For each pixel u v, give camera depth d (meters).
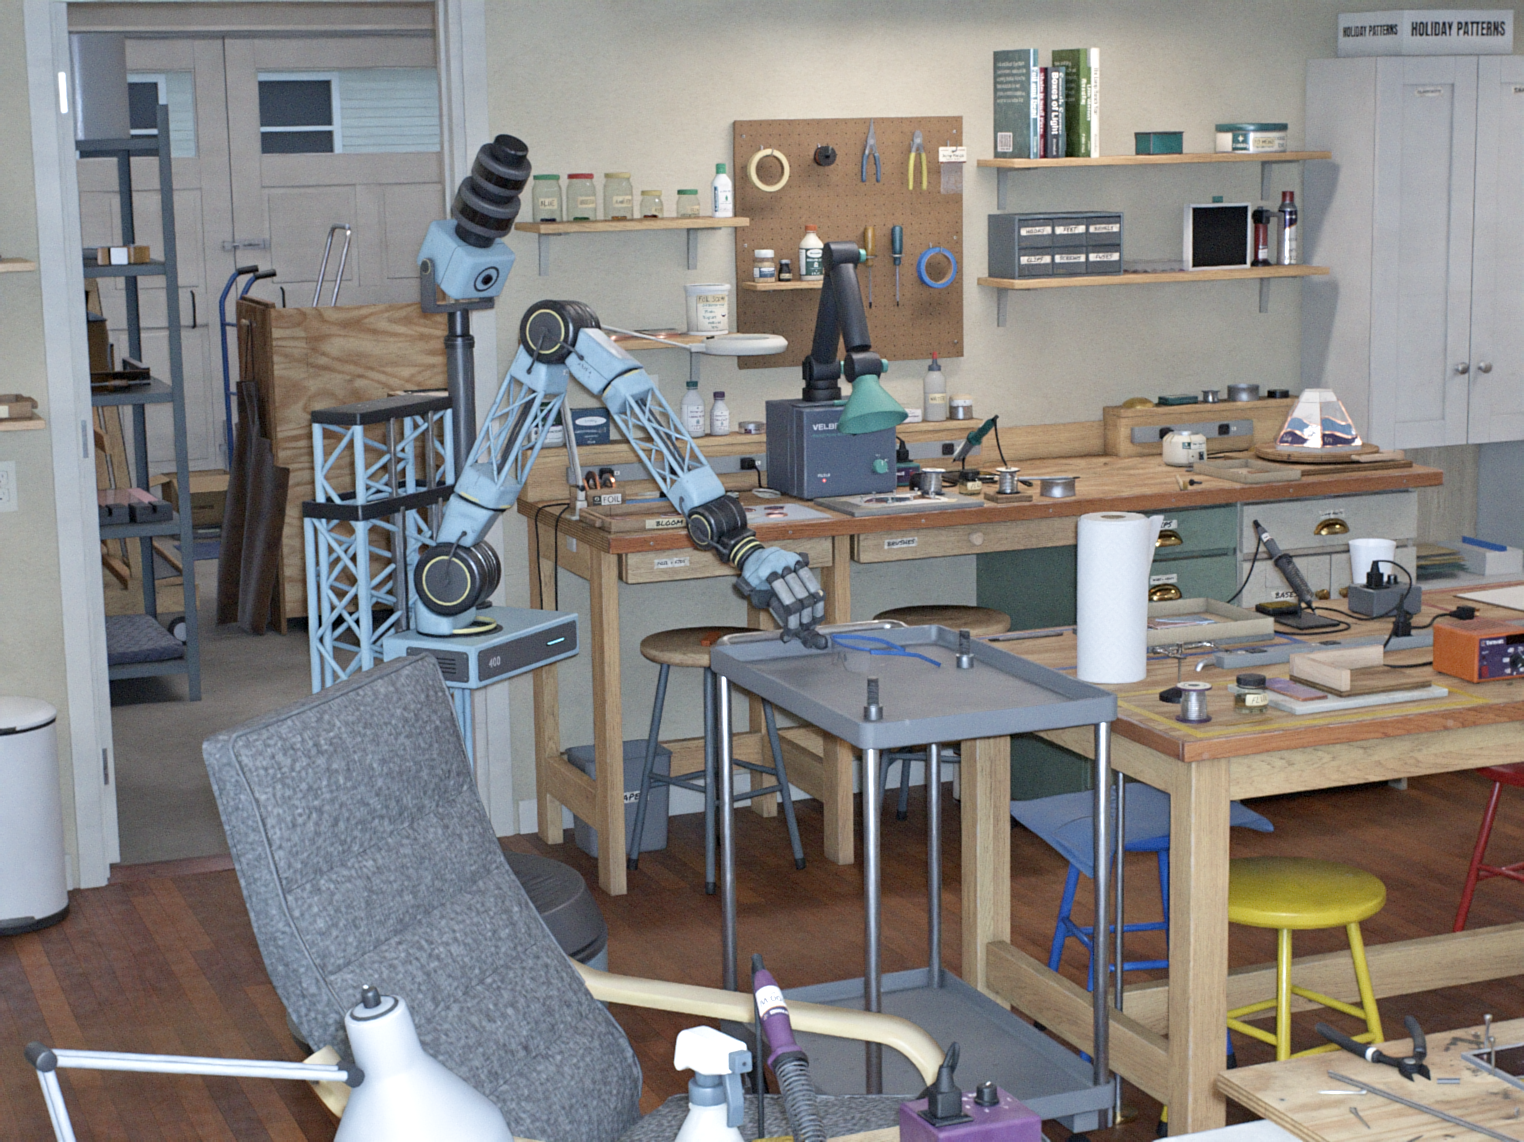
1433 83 6.775
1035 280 6.586
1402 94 6.744
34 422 5.679
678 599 6.574
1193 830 4.142
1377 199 6.765
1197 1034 4.204
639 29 6.307
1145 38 6.829
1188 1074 4.215
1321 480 6.415
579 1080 3.629
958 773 6.691
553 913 4.871
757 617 6.537
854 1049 4.495
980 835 4.862
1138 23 6.814
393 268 11.983
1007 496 6.125
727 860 4.601
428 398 4.975
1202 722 4.189
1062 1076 4.353
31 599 5.971
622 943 5.634
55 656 6.011
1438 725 4.241
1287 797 6.703
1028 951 5.532
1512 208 6.938
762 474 6.502
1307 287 7.086
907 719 3.991
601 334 4.735
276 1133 4.616
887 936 5.649
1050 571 6.464
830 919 5.774
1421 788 6.778
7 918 5.756
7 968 5.540
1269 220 6.951
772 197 6.475
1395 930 5.628
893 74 6.576
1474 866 5.289
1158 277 6.710
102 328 8.066
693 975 5.417
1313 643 4.680
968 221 6.717
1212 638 4.769
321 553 4.846
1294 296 7.122
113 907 5.956
